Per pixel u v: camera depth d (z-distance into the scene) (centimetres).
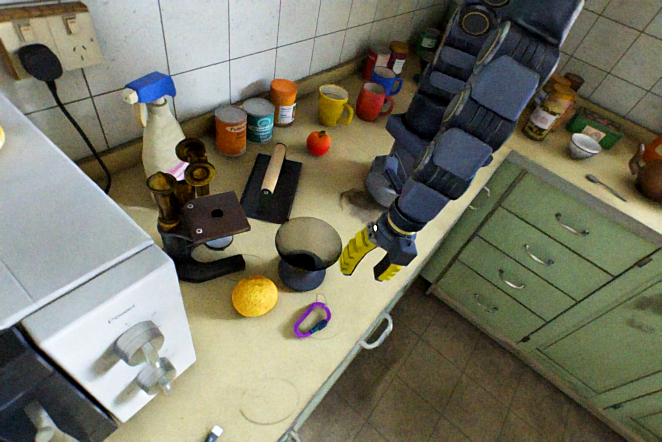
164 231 52.6
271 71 92.4
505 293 145.3
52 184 34.4
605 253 112.6
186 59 70.9
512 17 28.8
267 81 93.5
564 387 157.7
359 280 67.3
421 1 135.0
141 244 32.2
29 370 25.8
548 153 116.7
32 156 36.2
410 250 37.7
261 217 72.1
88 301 28.0
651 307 112.4
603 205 104.9
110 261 30.5
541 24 28.0
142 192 70.3
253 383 51.4
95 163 67.3
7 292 27.0
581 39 135.1
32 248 29.7
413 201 35.7
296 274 62.5
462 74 61.3
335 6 97.2
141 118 53.9
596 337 129.8
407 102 119.5
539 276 131.8
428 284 183.9
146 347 31.7
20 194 32.9
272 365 53.7
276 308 60.0
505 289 144.2
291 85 89.8
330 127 99.7
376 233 40.7
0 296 26.7
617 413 140.6
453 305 175.4
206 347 53.4
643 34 124.0
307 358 55.5
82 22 51.0
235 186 76.8
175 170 64.5
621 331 122.6
